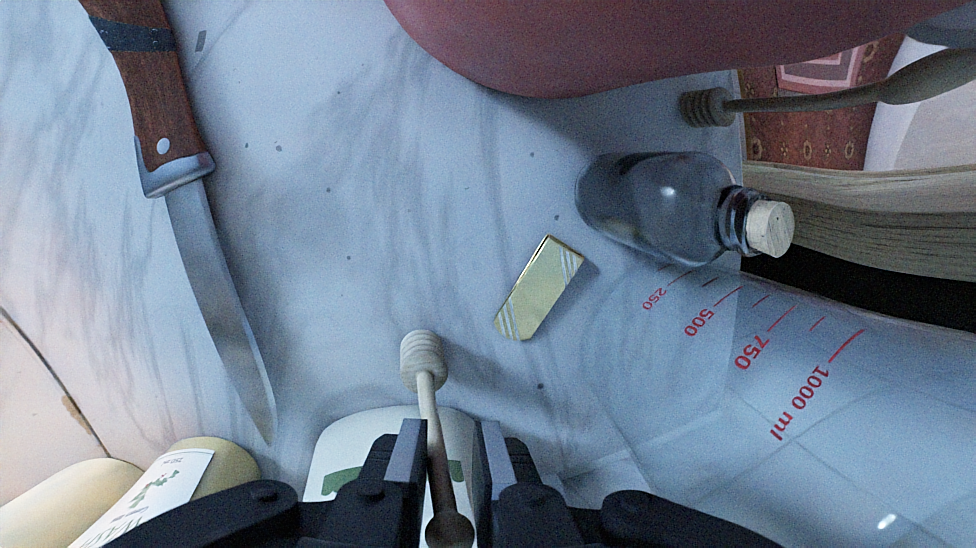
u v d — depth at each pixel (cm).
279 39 13.1
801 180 52.7
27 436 14.6
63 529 13.0
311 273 15.9
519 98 15.8
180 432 16.3
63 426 14.8
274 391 16.9
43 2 10.8
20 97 11.3
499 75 12.4
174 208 13.1
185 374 15.7
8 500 15.3
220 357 14.9
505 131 16.0
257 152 14.2
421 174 15.8
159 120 11.7
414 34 12.9
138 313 14.4
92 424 15.1
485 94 15.5
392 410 17.4
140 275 14.1
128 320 14.4
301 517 5.4
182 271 14.6
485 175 16.3
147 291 14.3
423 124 15.3
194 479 13.0
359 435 15.8
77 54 11.2
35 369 13.9
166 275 14.4
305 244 15.5
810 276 45.9
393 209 15.9
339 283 16.2
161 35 11.0
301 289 16.0
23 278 12.8
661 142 17.5
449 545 7.2
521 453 8.9
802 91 115.3
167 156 12.1
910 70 7.4
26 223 12.3
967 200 17.2
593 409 20.8
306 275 15.9
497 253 17.3
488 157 16.2
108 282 13.7
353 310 16.7
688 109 16.6
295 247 15.5
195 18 11.8
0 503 15.3
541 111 16.1
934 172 53.6
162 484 12.4
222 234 14.7
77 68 11.3
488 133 15.9
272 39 13.1
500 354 18.6
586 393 20.3
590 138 16.8
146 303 14.4
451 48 11.7
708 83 17.2
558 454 21.2
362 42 13.9
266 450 17.6
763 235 8.0
